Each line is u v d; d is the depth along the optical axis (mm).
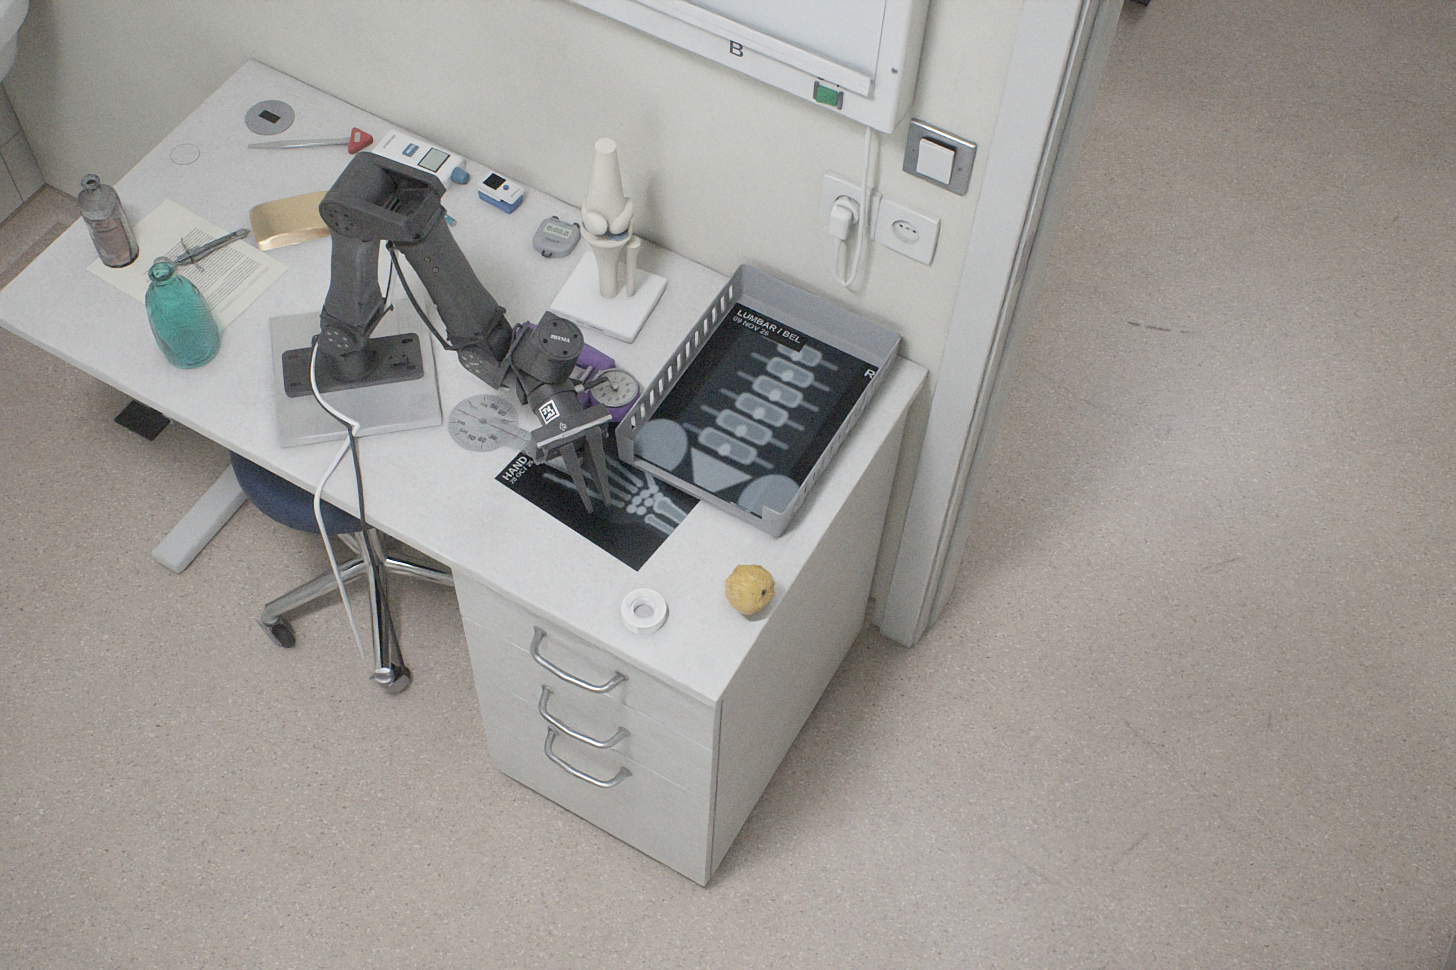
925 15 1860
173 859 2697
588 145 2369
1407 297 3421
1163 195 3560
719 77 2125
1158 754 2845
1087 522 3099
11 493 3072
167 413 2283
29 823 2724
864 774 2810
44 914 2642
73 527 3035
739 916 2670
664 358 2339
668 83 2184
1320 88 3753
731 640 2096
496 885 2687
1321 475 3172
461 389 2300
